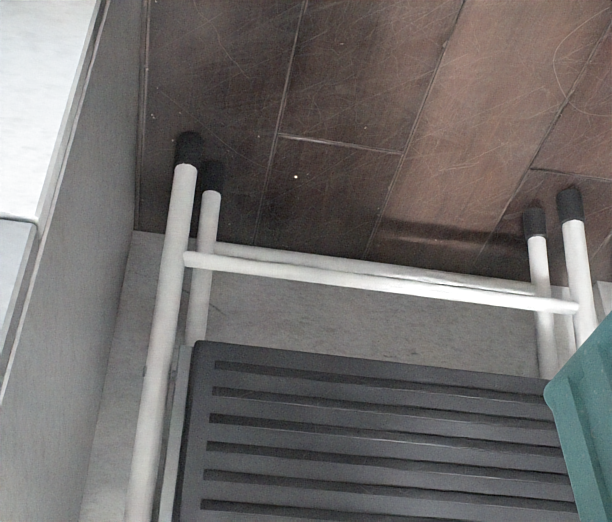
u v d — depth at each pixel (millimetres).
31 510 437
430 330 909
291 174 842
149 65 736
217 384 658
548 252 936
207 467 626
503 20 695
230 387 658
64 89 409
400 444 663
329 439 654
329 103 768
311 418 659
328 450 650
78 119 428
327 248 935
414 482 651
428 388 688
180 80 749
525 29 702
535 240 851
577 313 789
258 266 746
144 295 865
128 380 803
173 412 649
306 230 911
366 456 652
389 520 632
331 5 685
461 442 672
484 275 970
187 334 735
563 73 738
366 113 777
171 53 725
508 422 688
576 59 726
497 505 654
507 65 731
